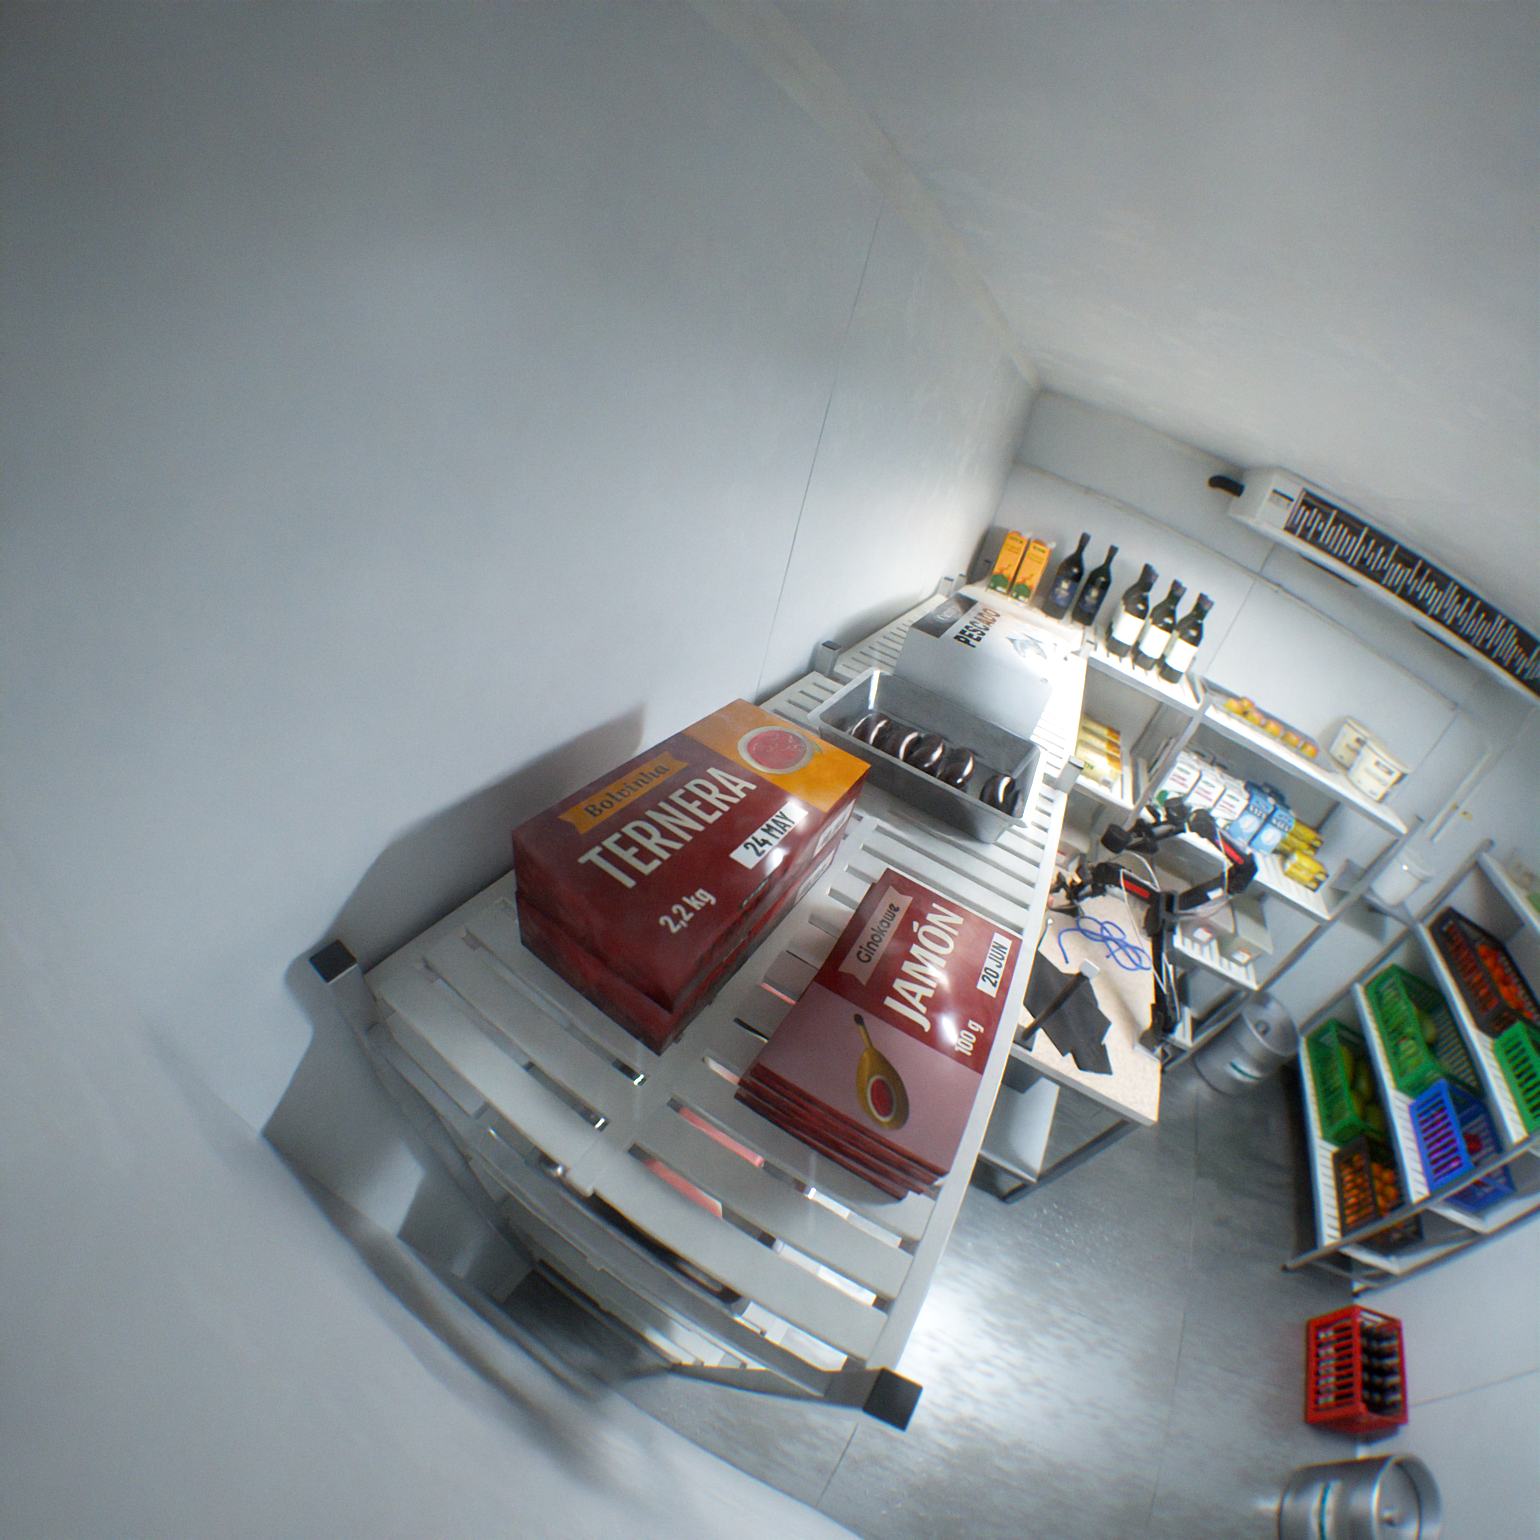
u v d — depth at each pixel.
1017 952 0.510
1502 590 0.876
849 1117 0.354
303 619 0.272
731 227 0.378
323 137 0.140
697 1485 0.410
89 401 0.127
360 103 0.141
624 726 0.634
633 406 0.413
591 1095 0.391
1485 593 1.004
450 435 0.298
